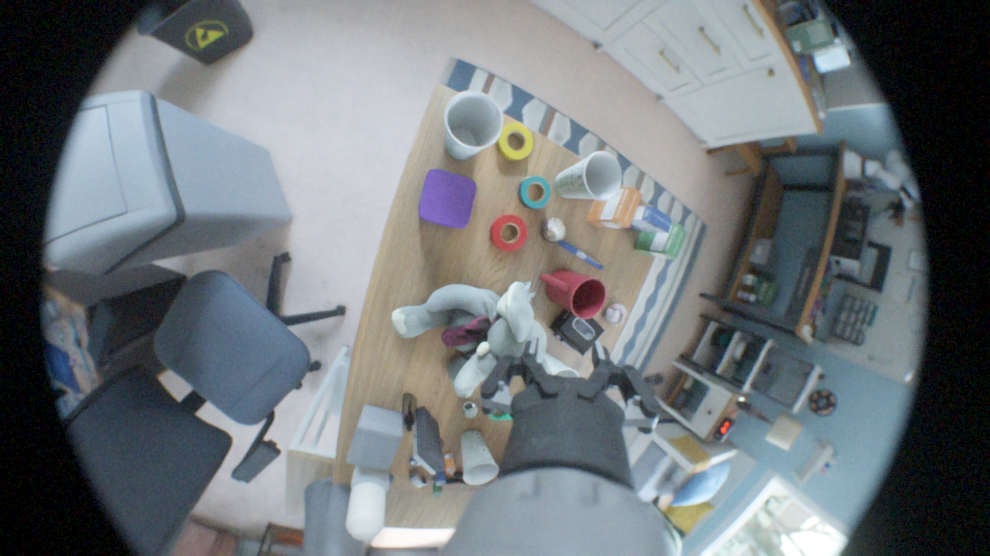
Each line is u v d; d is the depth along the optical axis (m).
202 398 0.642
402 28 0.833
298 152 0.883
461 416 0.546
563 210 0.470
